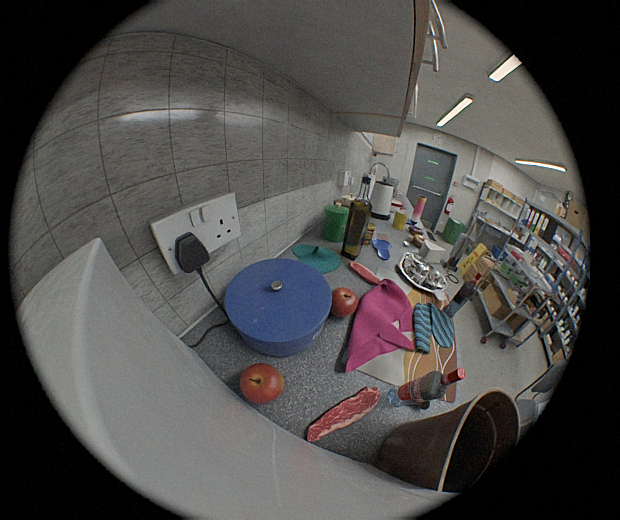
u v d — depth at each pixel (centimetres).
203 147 18.5
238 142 23.6
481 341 75.3
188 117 13.8
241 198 30.1
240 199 30.0
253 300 24.7
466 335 89.1
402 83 17.5
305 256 47.3
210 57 9.6
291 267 32.5
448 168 225.7
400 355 22.6
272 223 42.8
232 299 24.6
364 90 26.4
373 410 15.0
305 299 25.5
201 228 20.2
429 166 252.4
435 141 203.1
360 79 21.2
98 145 5.3
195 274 25.5
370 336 25.5
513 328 57.9
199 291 27.2
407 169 276.4
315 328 21.1
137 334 5.8
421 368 19.2
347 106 41.2
